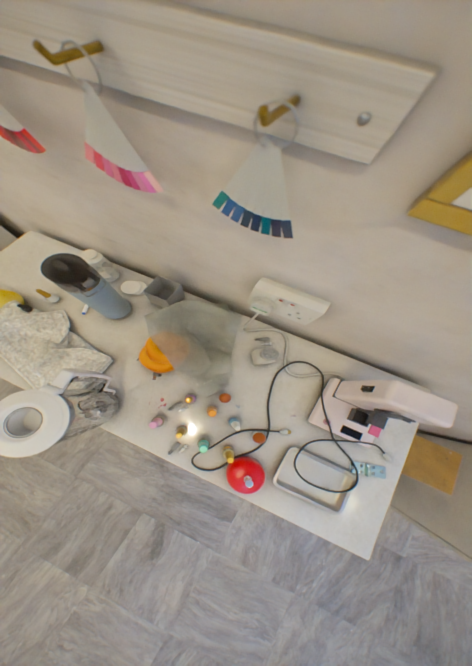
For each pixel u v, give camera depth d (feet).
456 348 1.327
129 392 1.841
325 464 1.688
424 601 3.521
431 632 3.399
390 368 2.009
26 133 0.925
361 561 3.669
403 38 0.446
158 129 0.831
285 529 3.786
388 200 0.733
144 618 3.353
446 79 0.470
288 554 3.671
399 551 3.731
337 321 1.614
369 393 1.401
